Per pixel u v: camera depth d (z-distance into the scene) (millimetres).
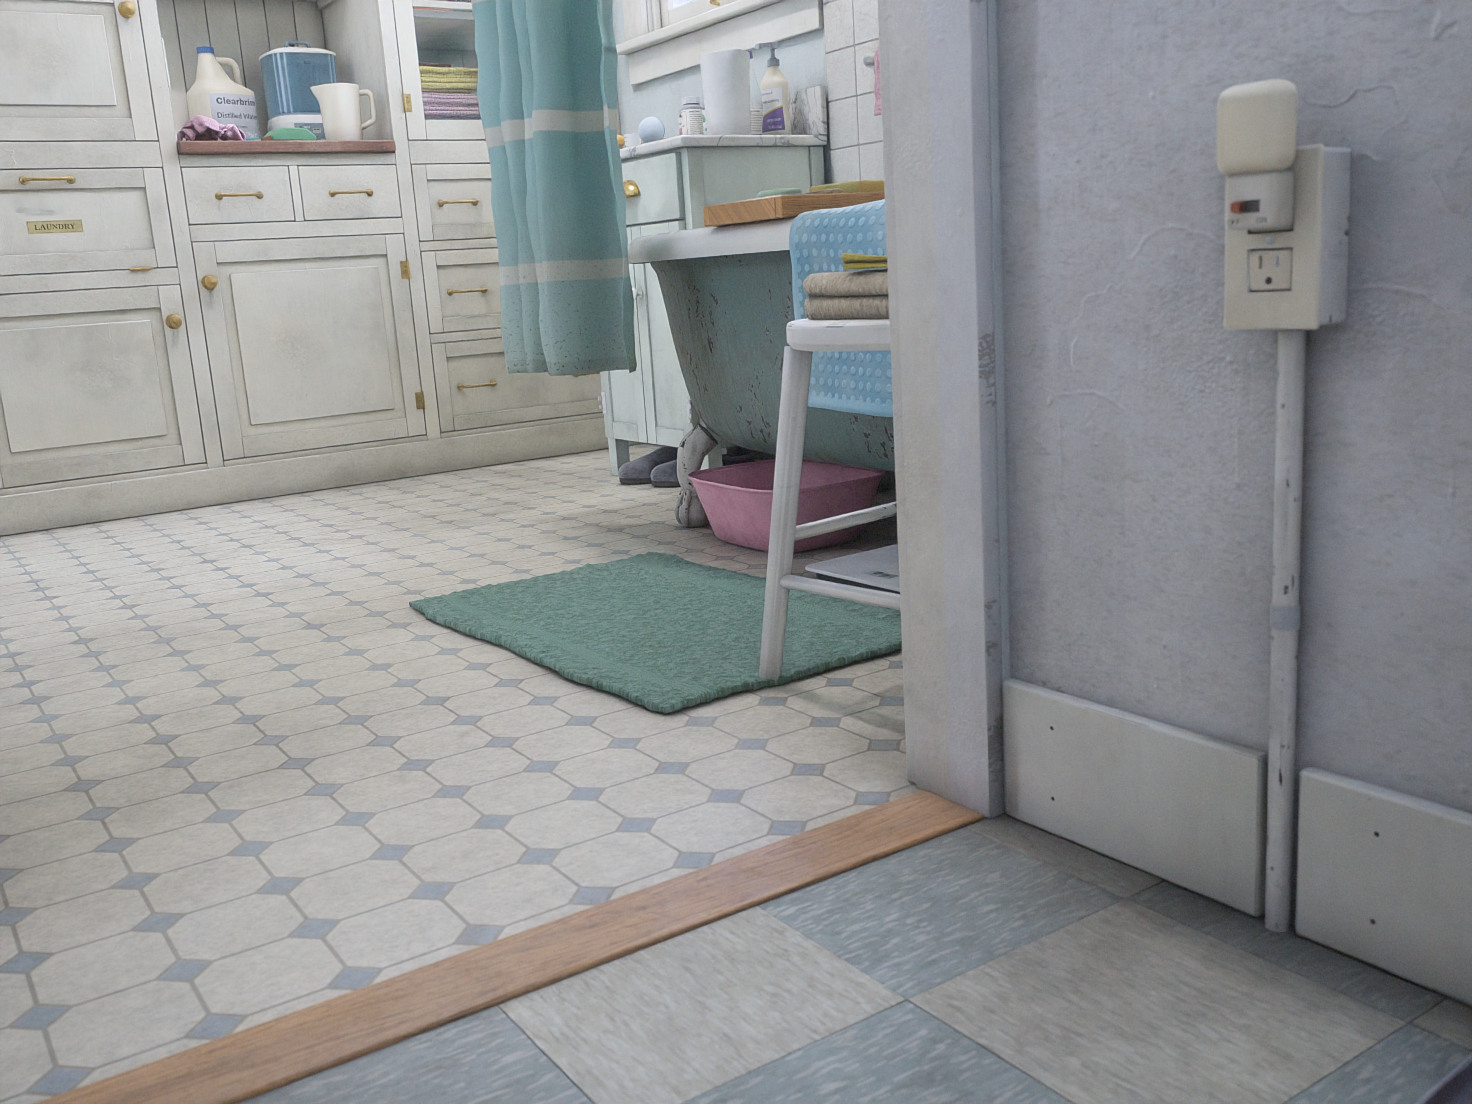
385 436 3630
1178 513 1011
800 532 1608
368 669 1822
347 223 3492
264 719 1634
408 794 1359
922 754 1271
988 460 1142
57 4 3061
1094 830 1121
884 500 2841
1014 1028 879
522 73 2390
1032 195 1077
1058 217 1059
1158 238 983
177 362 3307
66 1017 972
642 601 2062
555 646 1826
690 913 1058
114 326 3218
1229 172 853
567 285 2398
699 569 2240
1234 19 902
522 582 2231
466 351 3725
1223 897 1020
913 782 1298
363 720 1605
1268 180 834
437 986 973
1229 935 979
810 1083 835
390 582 2360
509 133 2455
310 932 1077
